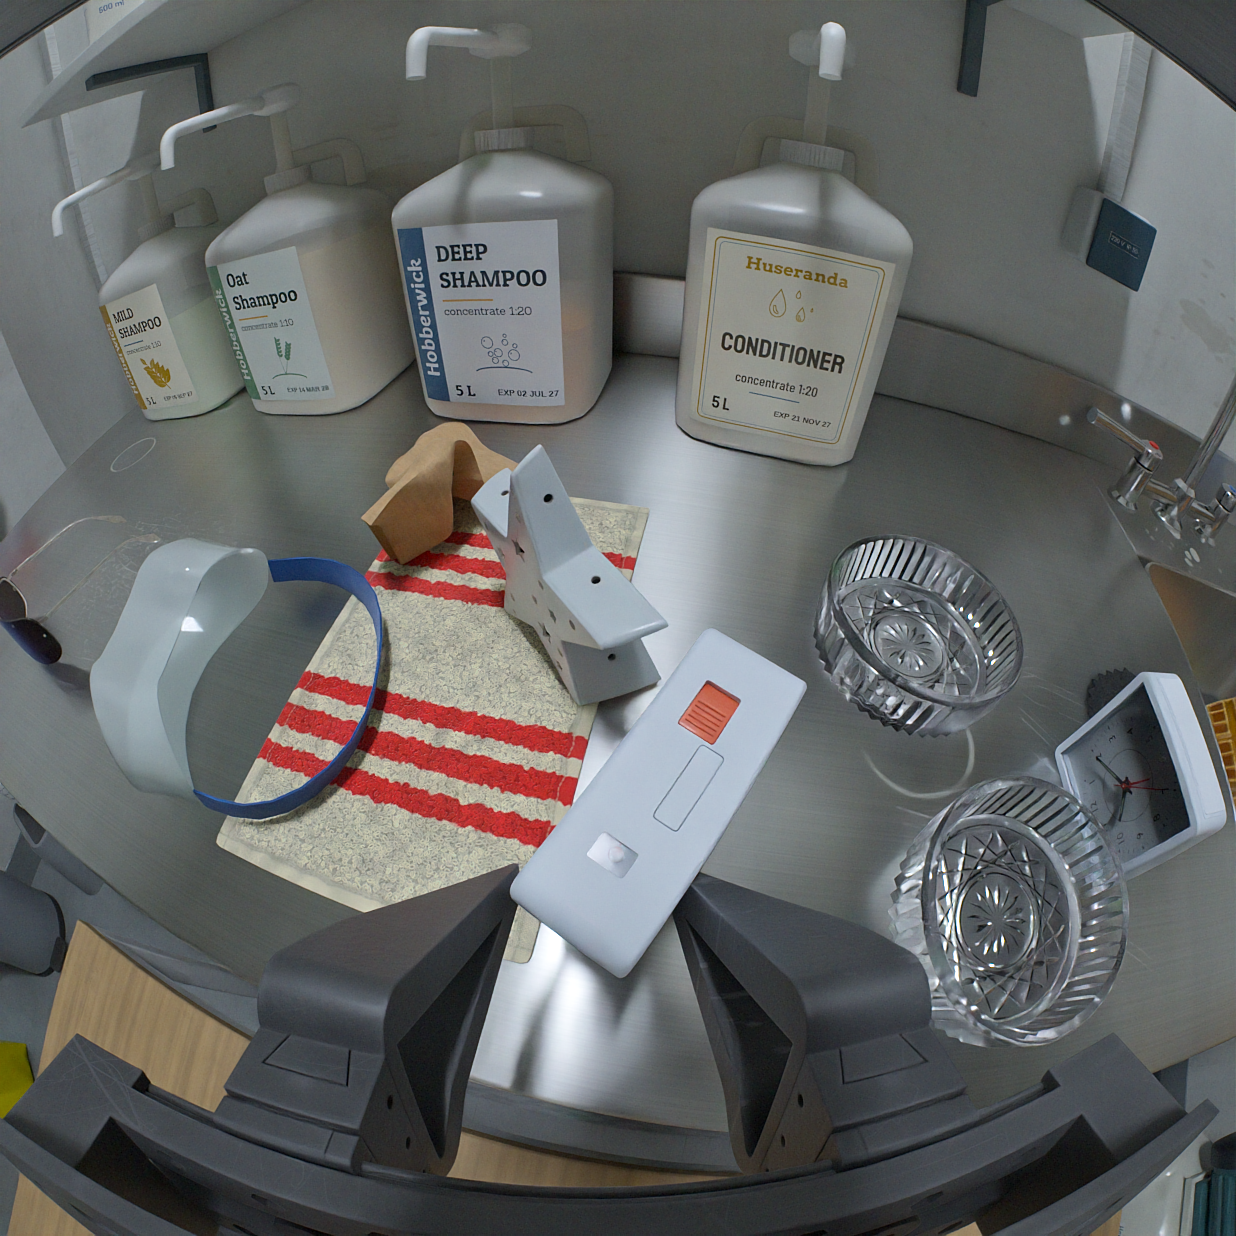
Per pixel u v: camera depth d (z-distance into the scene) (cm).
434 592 32.2
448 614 31.1
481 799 24.1
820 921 8.0
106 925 84.5
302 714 26.6
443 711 27.0
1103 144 23.4
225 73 31.2
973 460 44.8
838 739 26.6
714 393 39.5
